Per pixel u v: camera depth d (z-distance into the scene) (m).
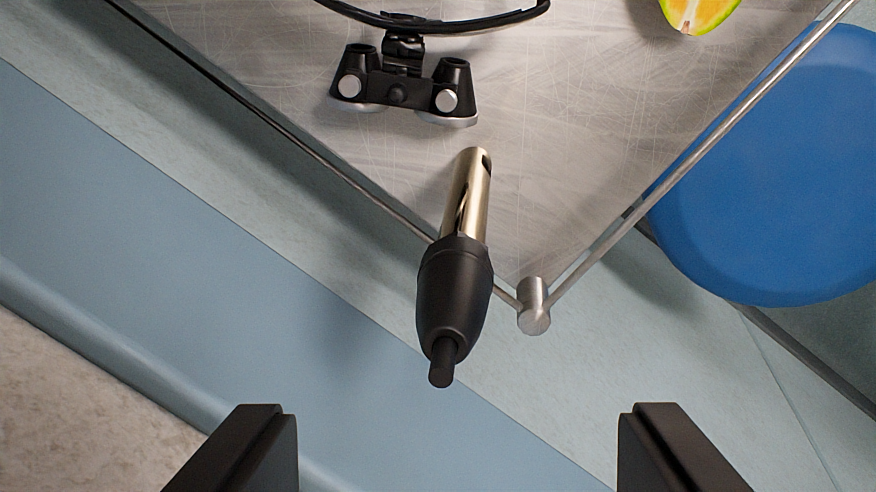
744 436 0.867
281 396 0.374
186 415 0.344
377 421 0.409
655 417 0.090
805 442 1.017
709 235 0.827
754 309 1.446
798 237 0.819
